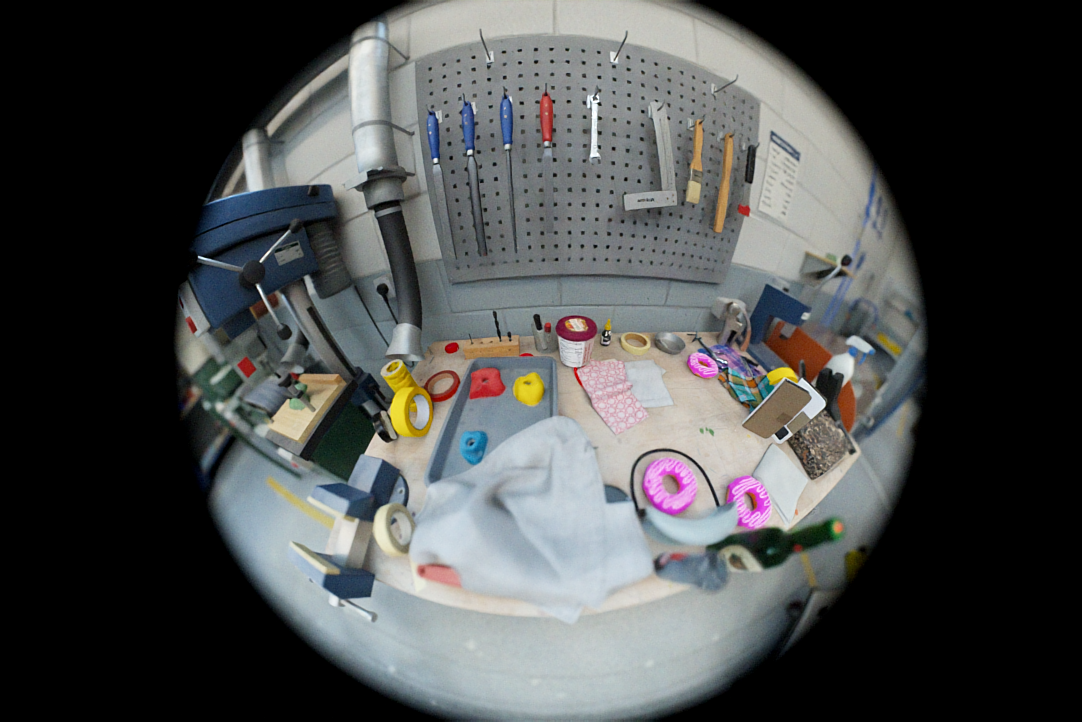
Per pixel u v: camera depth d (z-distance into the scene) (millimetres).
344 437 672
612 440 367
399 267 394
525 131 301
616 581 142
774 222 393
